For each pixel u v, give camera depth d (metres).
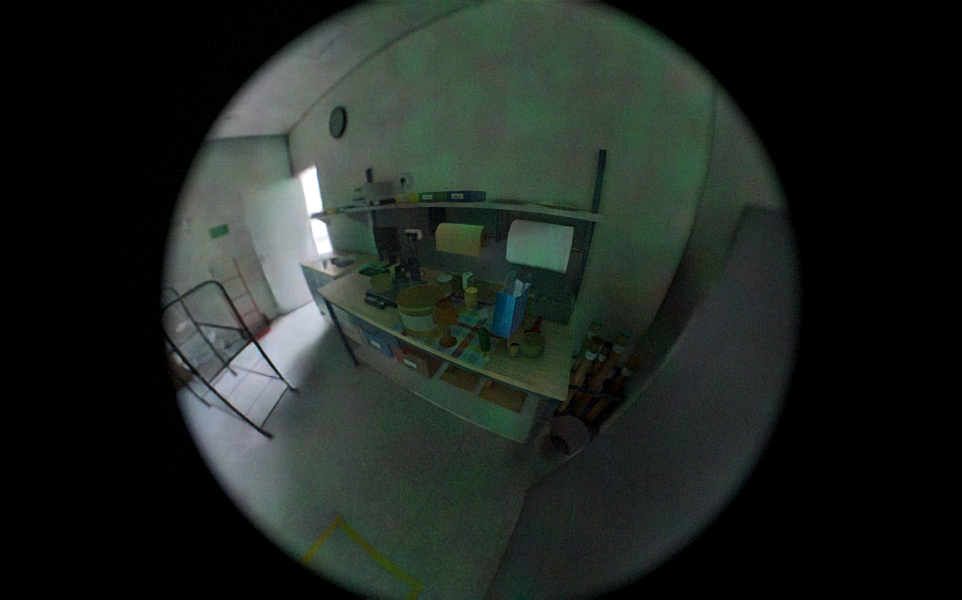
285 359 1.604
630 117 0.571
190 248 0.942
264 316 1.973
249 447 0.744
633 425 0.259
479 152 0.970
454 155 1.035
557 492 0.441
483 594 0.381
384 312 1.008
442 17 0.537
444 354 0.776
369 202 1.199
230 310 1.483
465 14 0.504
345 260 1.726
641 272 0.896
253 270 1.816
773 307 0.071
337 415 1.218
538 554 0.290
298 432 1.004
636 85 0.472
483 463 1.048
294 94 0.892
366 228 1.690
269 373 1.395
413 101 0.924
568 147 0.777
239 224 1.480
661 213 0.717
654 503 0.123
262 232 1.742
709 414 0.116
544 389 0.626
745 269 0.108
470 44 0.620
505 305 0.789
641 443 0.213
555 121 0.733
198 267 1.081
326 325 2.204
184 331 0.955
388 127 1.086
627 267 0.924
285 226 2.031
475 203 0.852
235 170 1.189
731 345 0.115
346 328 2.014
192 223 0.898
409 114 0.984
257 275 1.887
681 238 0.713
